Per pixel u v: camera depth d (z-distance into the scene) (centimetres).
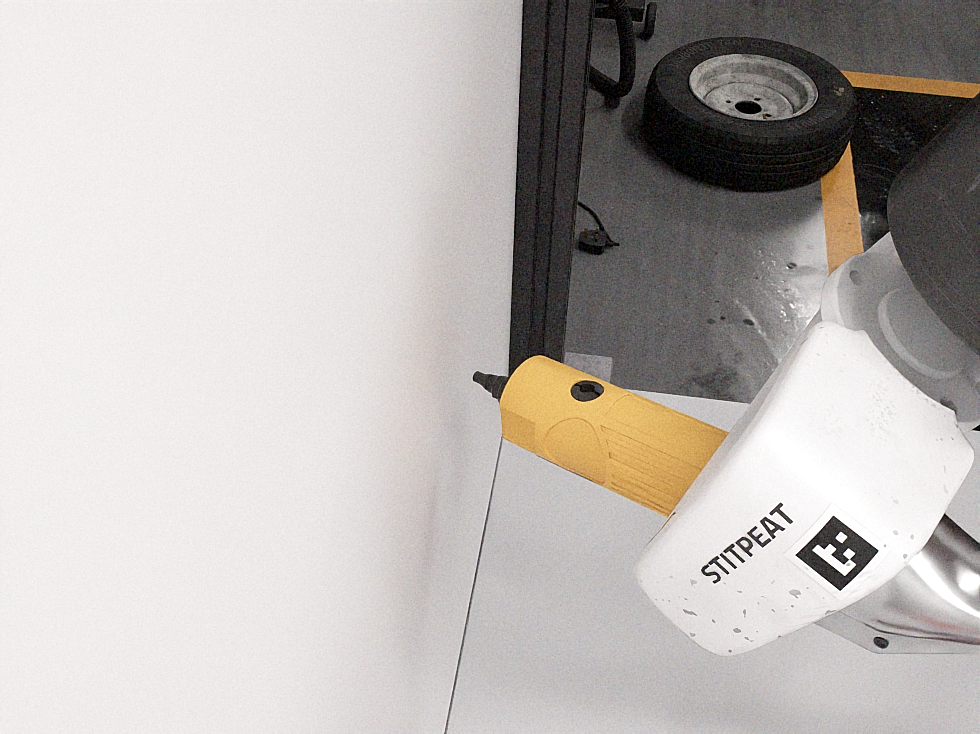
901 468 26.9
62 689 13.7
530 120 65.0
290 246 21.3
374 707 38.0
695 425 40.0
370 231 28.3
